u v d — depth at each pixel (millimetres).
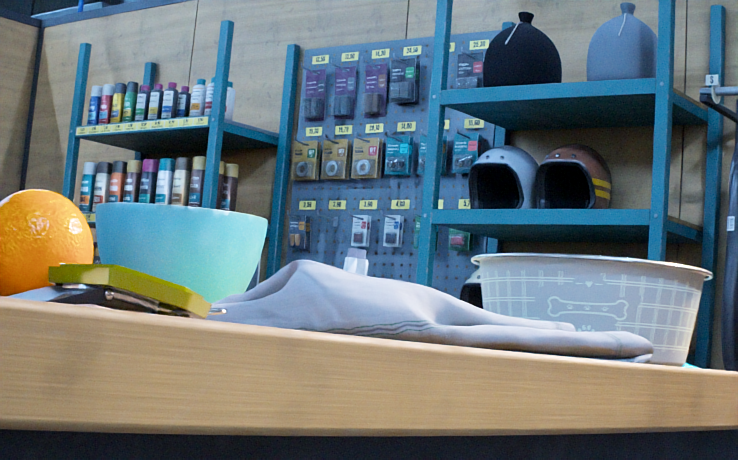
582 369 654
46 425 382
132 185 4713
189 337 430
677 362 968
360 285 762
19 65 5749
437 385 548
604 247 3898
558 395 634
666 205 3347
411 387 533
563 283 939
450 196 4260
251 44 4943
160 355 420
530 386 612
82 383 393
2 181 5689
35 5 10703
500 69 3792
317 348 484
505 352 596
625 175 3881
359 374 505
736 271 3013
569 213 3510
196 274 1245
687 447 833
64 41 5700
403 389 529
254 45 4932
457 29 4341
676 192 3766
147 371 415
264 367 461
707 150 3674
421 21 4441
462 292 3868
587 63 3656
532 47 3788
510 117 3929
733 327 3004
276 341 466
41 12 10760
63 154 5595
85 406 394
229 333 446
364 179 4494
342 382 496
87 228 827
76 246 808
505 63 3785
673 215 3764
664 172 3341
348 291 756
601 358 820
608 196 3714
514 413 600
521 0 4192
